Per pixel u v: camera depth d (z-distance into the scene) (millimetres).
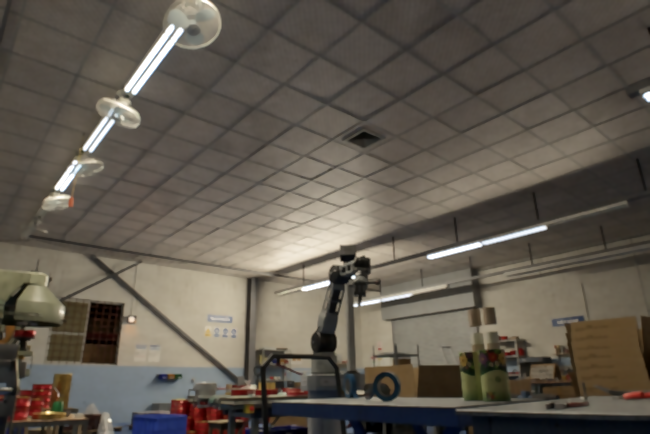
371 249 11279
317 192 7842
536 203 7884
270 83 4963
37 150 6248
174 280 12582
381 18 4097
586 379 3630
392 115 5604
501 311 12626
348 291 2712
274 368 13855
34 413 3082
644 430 810
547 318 11631
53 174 6981
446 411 1207
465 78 4943
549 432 933
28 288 3927
